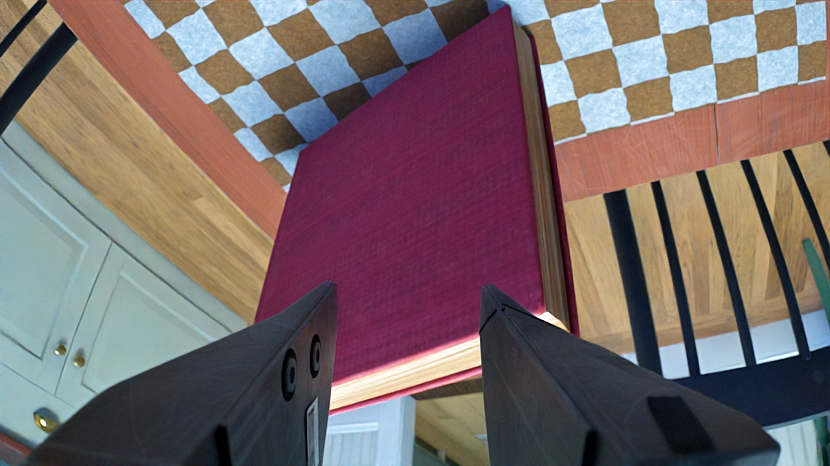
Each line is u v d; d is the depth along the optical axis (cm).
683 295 62.7
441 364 22.4
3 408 111.2
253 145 40.5
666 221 67.5
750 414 52.4
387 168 29.9
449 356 21.8
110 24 31.9
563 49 33.0
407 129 30.7
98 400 5.8
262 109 37.8
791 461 171.1
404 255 24.7
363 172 31.7
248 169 43.2
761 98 34.7
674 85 34.4
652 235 164.3
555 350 8.3
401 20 31.9
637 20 30.8
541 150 25.0
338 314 26.0
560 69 34.2
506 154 23.3
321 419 10.7
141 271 171.7
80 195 153.9
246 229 170.5
